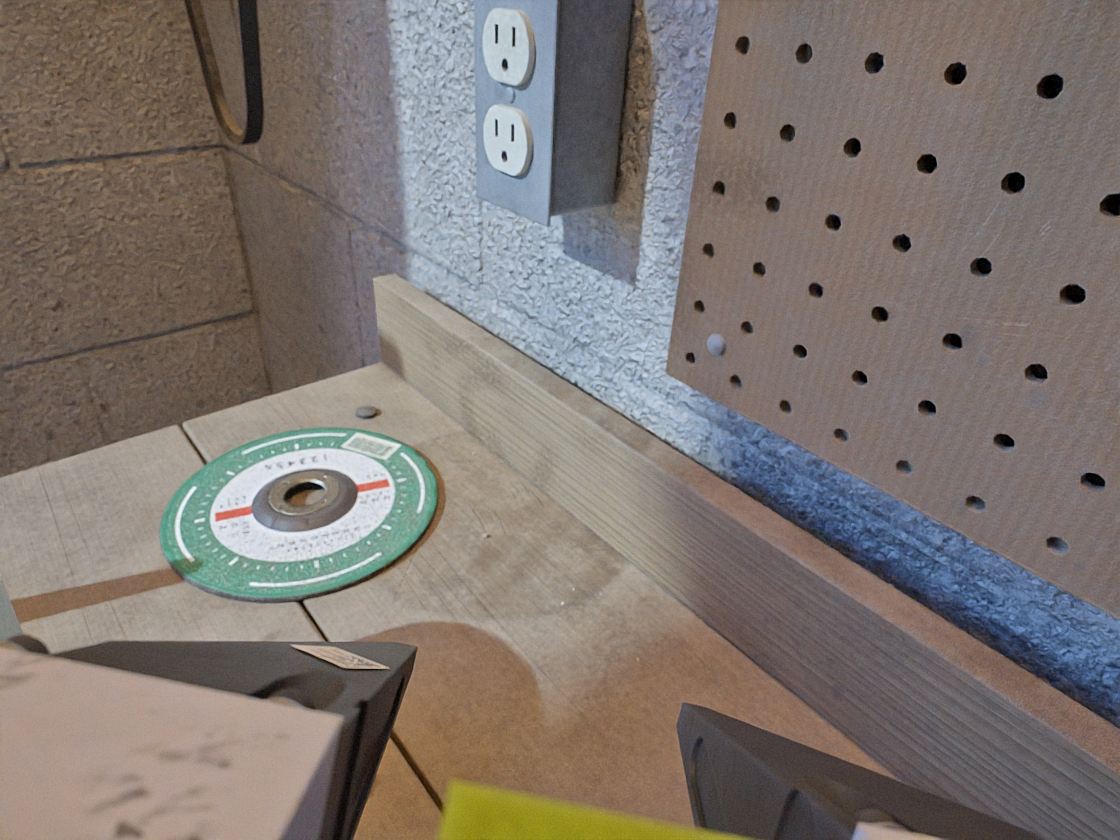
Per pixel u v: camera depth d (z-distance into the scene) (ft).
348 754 0.262
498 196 1.155
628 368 1.287
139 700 0.203
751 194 0.883
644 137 1.089
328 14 1.727
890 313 0.793
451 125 1.475
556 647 1.086
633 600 1.175
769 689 1.041
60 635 1.061
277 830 0.169
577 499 1.313
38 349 2.521
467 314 1.664
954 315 0.741
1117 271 0.623
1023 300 0.687
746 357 0.969
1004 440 0.796
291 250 2.450
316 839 0.218
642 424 1.303
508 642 1.089
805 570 0.942
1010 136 0.653
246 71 1.722
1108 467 0.676
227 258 2.807
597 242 1.245
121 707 0.198
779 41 0.793
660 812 0.880
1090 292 0.643
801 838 0.260
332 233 2.131
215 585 1.142
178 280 2.725
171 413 2.932
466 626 1.112
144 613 1.103
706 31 0.949
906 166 0.731
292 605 1.132
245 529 1.255
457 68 1.398
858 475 0.891
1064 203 0.637
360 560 1.204
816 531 1.073
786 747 0.353
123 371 2.738
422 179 1.632
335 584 1.156
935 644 0.836
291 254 2.463
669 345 1.075
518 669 1.049
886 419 0.837
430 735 0.952
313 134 2.013
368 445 1.488
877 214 0.770
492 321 1.589
